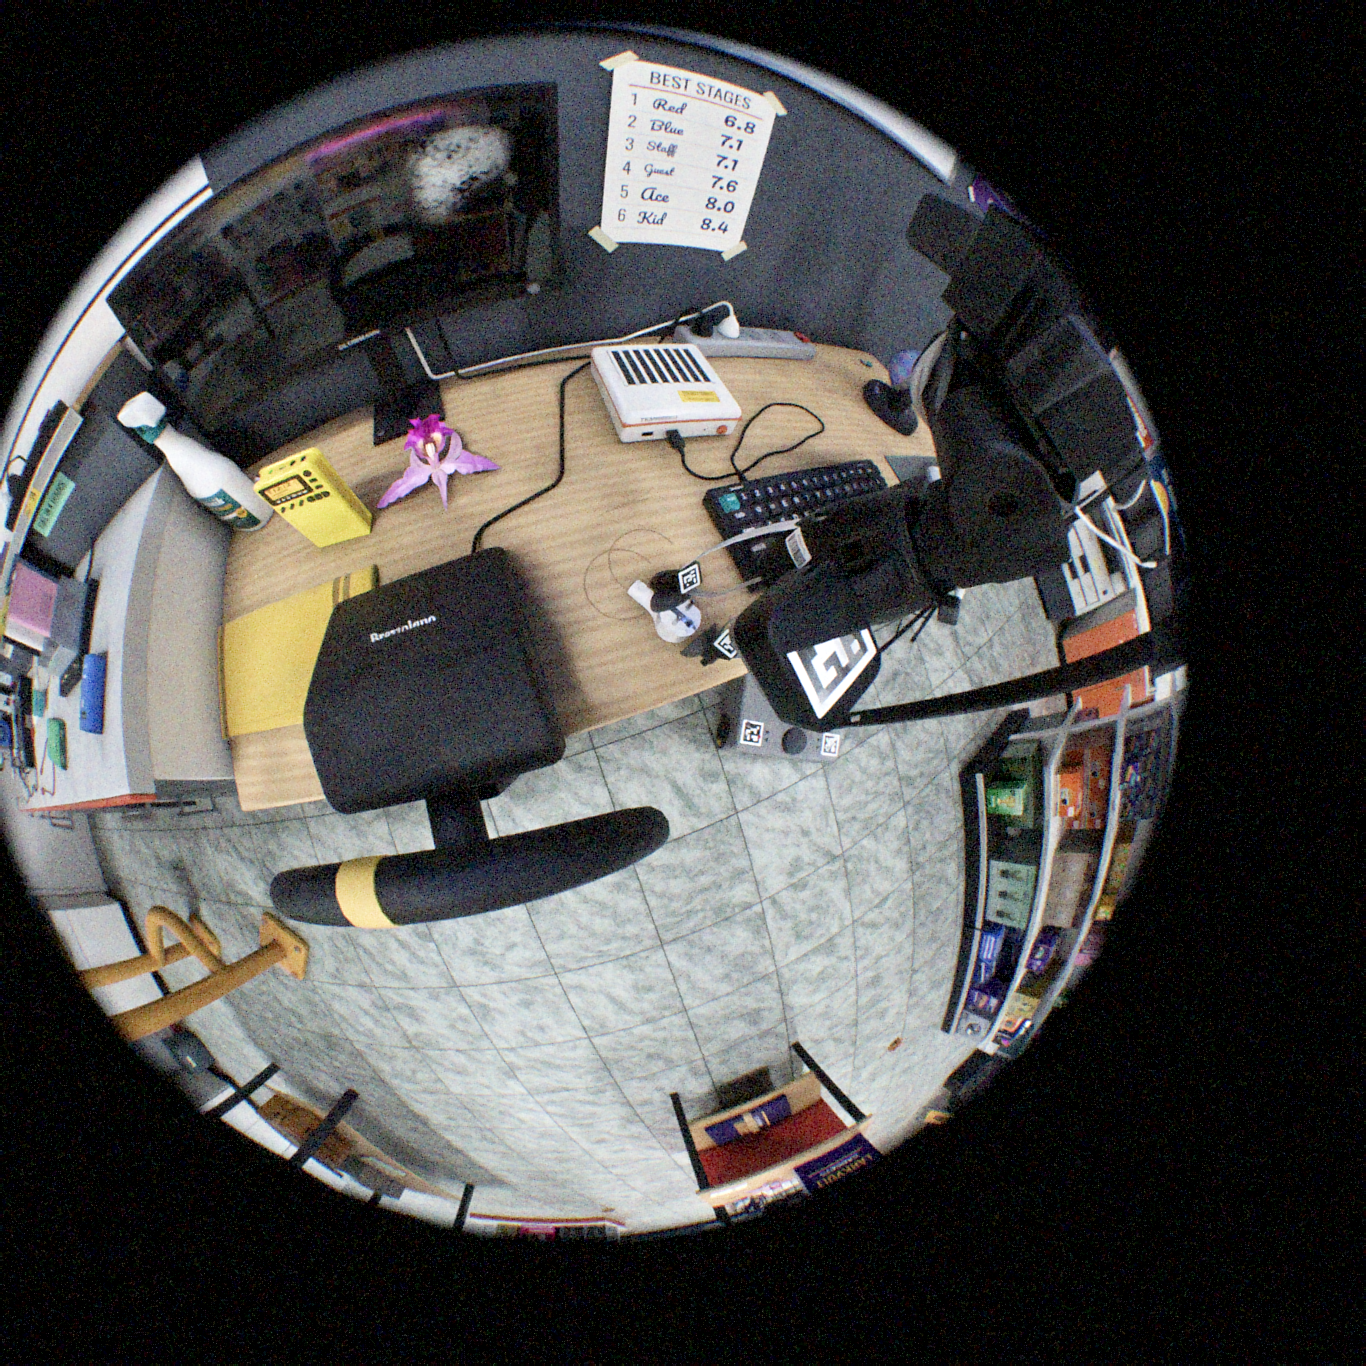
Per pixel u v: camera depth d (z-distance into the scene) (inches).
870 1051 21.95
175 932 16.25
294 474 9.92
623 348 15.43
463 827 8.25
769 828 37.56
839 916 33.38
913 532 4.08
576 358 17.56
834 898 34.28
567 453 15.75
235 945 28.78
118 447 6.18
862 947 31.26
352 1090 20.39
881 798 37.79
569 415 16.43
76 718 5.72
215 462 10.48
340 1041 25.53
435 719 8.32
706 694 41.92
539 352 17.73
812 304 16.27
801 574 4.80
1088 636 29.95
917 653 43.23
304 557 14.44
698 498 15.18
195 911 29.21
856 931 32.30
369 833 36.97
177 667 10.03
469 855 4.58
